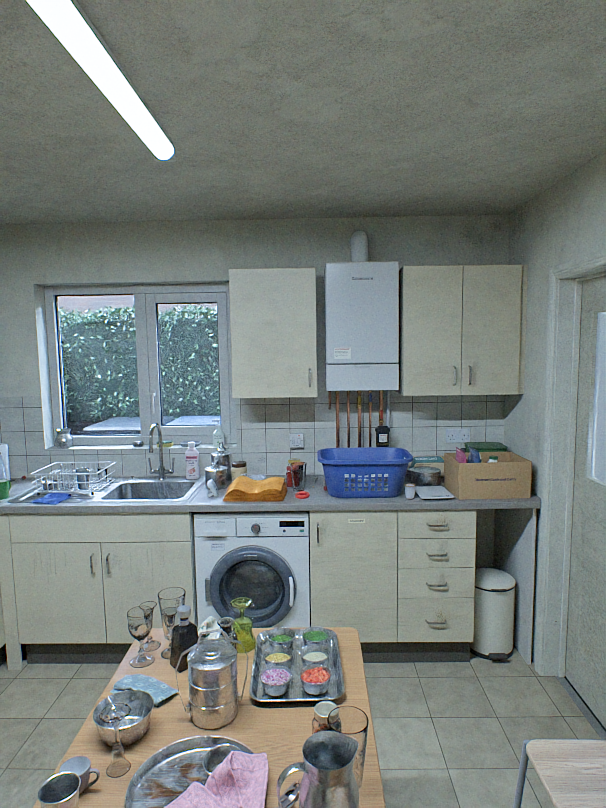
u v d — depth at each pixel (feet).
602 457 7.772
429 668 9.201
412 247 10.301
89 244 10.383
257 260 10.372
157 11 3.892
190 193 8.508
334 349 9.565
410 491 8.927
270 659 5.206
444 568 8.975
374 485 9.177
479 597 9.400
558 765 5.140
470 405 10.629
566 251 7.935
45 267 10.445
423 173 7.683
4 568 9.096
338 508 8.816
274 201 9.053
